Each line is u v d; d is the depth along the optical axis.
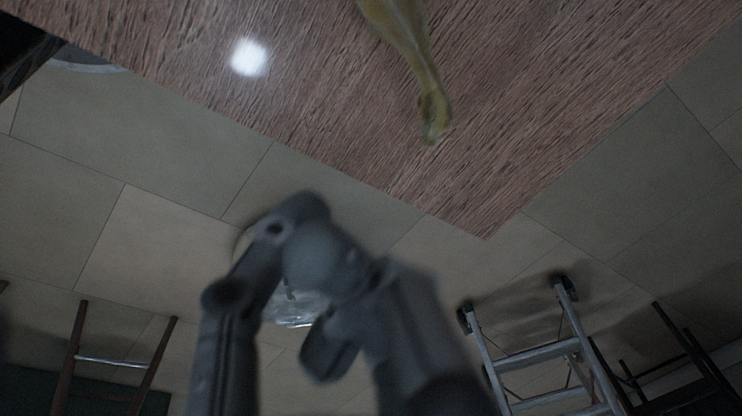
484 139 0.468
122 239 1.466
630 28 0.405
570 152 0.496
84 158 1.246
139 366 1.599
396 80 0.410
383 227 1.583
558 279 1.841
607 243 1.809
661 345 2.503
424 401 0.073
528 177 0.513
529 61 0.414
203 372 0.102
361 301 0.115
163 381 2.094
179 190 1.361
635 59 0.427
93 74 1.093
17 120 1.147
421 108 0.320
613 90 0.447
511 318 2.106
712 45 1.255
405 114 0.436
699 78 1.325
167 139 1.239
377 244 1.639
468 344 2.221
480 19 0.382
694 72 1.308
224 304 0.116
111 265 1.540
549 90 0.438
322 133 0.438
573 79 0.433
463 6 0.372
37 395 1.834
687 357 2.657
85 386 1.965
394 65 0.400
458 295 1.924
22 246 1.432
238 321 0.113
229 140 1.266
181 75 0.382
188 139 1.247
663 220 1.755
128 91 1.133
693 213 1.749
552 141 0.482
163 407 2.112
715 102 1.393
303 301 1.559
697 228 1.818
